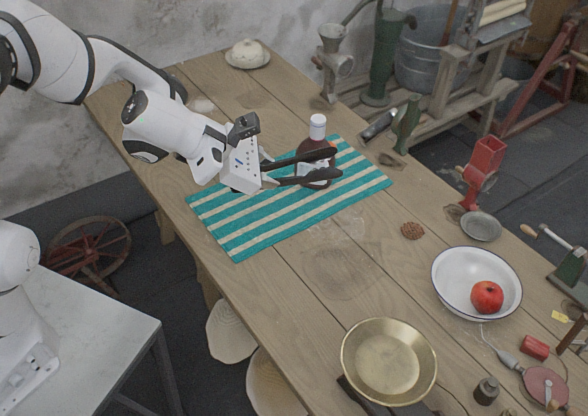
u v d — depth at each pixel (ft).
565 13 8.581
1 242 2.675
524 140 9.777
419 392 3.103
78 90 2.718
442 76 7.234
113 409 5.954
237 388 6.181
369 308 4.088
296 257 4.420
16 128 6.012
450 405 3.561
